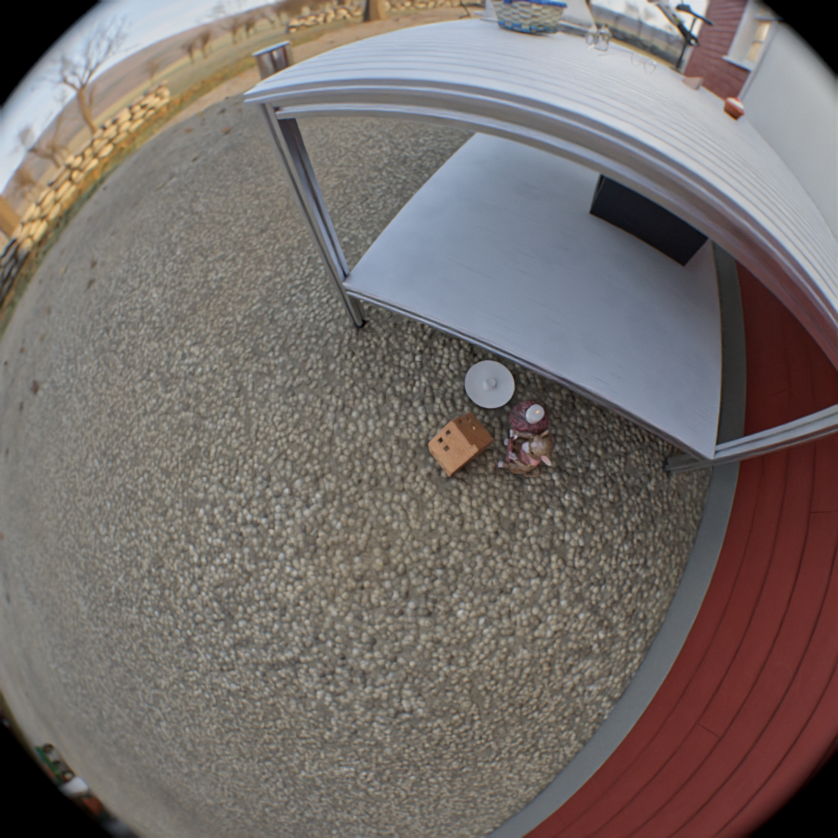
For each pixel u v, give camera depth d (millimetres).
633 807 211
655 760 306
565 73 222
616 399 614
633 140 172
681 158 163
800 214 178
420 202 783
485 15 430
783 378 546
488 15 424
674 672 492
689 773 190
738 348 809
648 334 657
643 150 175
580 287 693
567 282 697
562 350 647
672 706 412
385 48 262
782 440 353
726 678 322
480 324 666
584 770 458
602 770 409
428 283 699
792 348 512
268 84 236
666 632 624
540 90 193
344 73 216
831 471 294
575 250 728
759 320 704
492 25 393
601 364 637
